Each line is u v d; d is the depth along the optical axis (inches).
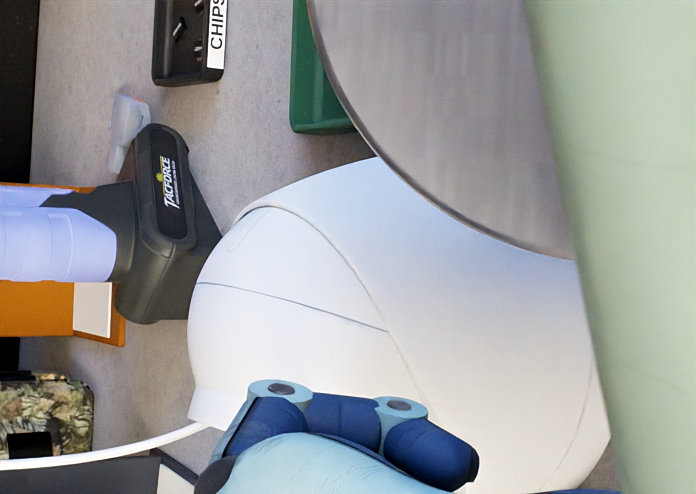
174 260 21.10
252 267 13.50
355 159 18.80
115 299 21.85
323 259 13.27
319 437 7.84
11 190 20.77
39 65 30.11
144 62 25.15
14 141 30.04
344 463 7.56
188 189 22.25
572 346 13.71
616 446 2.02
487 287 13.40
